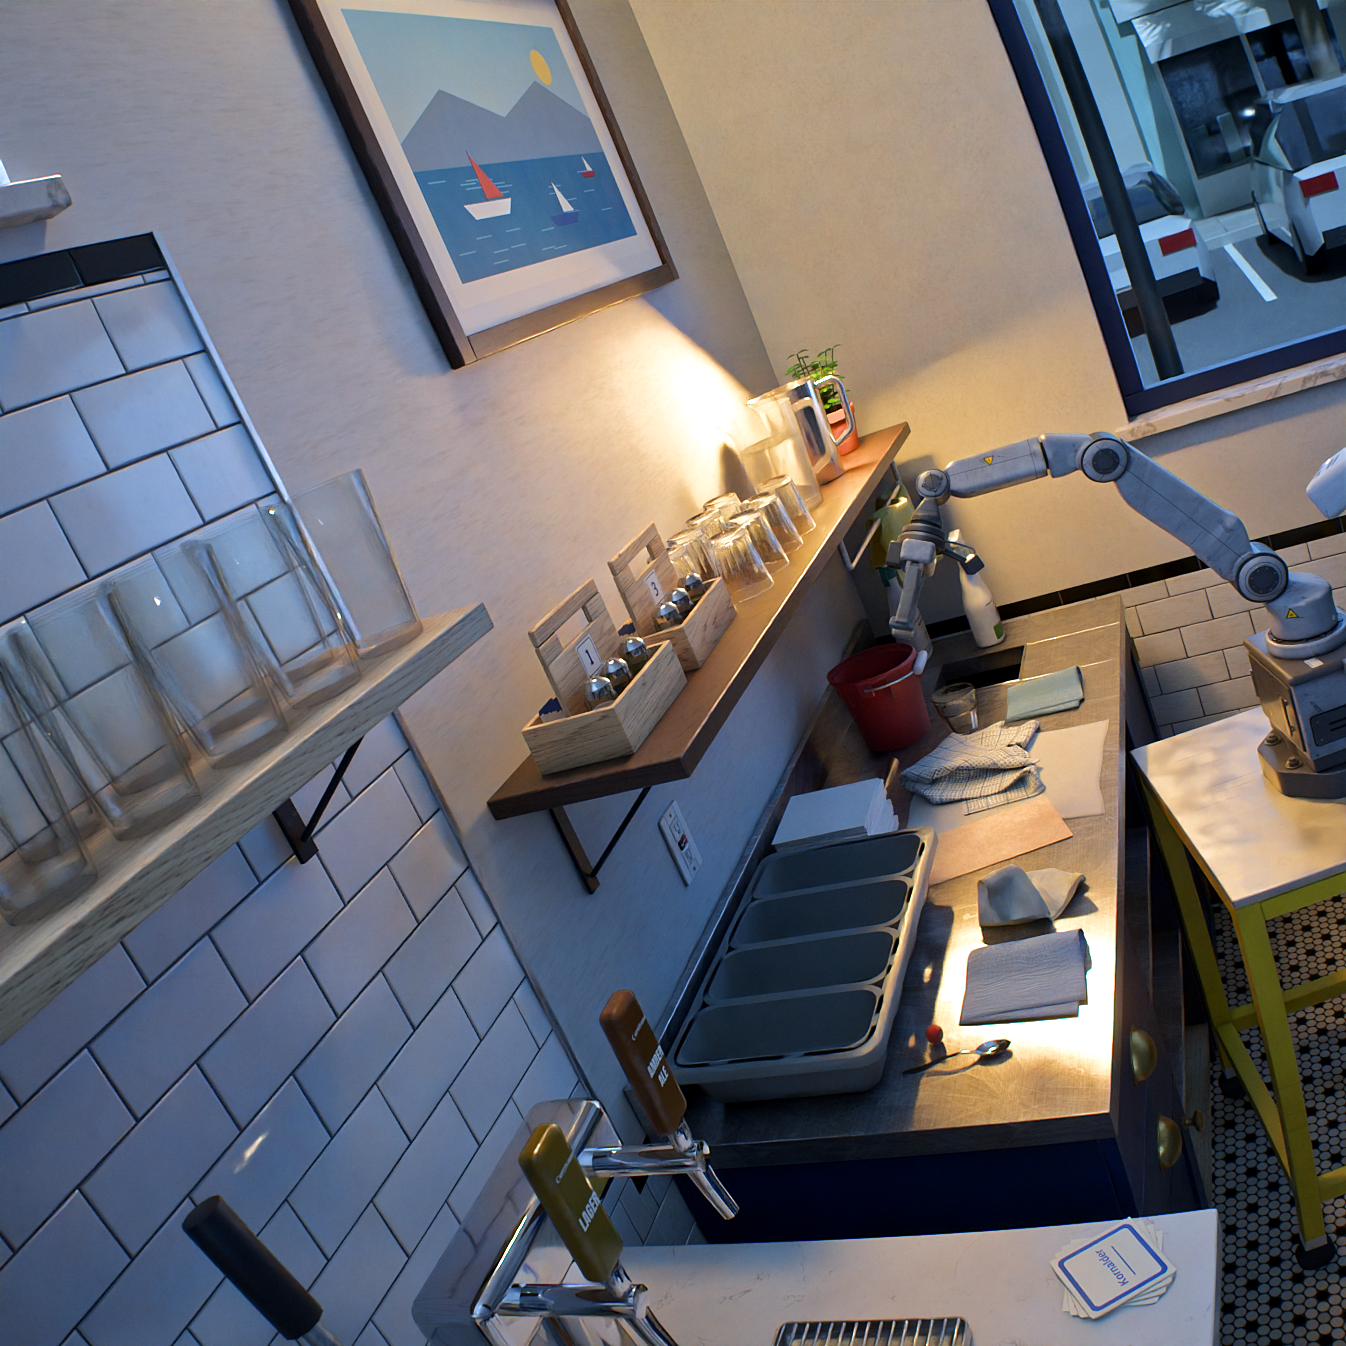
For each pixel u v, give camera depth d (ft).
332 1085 3.701
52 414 3.395
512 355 5.794
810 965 5.617
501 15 6.515
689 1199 5.249
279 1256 3.342
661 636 5.220
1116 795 6.306
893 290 8.746
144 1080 3.128
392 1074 3.938
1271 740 6.310
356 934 3.955
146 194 3.916
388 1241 3.725
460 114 5.837
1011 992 5.139
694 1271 4.389
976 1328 3.655
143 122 3.967
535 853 4.944
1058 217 8.191
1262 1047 8.151
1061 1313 3.569
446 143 5.650
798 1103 5.053
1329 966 8.579
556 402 6.065
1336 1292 6.036
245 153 4.416
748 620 5.614
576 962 5.010
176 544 3.696
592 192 6.987
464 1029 4.303
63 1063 2.930
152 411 3.736
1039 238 8.286
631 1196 4.938
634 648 4.913
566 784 4.547
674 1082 3.283
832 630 8.976
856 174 8.507
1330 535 8.421
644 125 8.136
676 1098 3.272
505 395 5.643
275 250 4.443
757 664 5.174
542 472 5.767
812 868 6.404
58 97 3.633
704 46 8.479
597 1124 3.496
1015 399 8.776
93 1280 2.799
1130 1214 4.524
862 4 8.031
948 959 5.570
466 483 5.173
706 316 8.264
